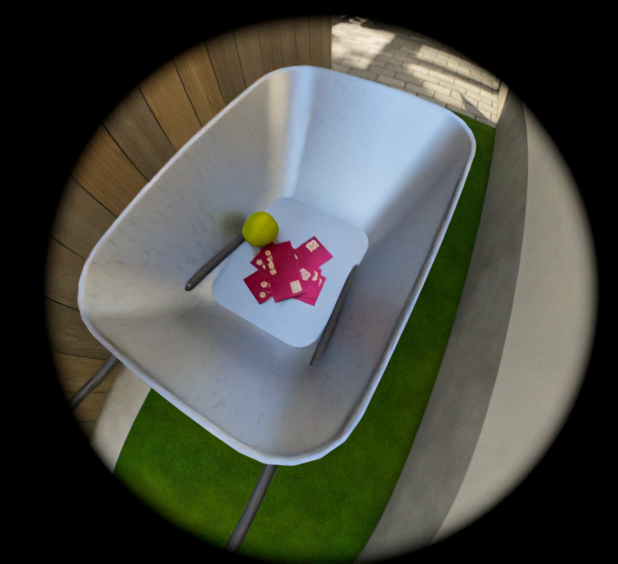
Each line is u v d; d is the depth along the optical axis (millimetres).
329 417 373
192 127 749
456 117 544
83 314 393
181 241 577
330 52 1299
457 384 727
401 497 698
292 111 664
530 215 681
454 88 1480
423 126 582
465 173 483
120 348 376
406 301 399
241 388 431
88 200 539
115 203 622
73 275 576
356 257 685
